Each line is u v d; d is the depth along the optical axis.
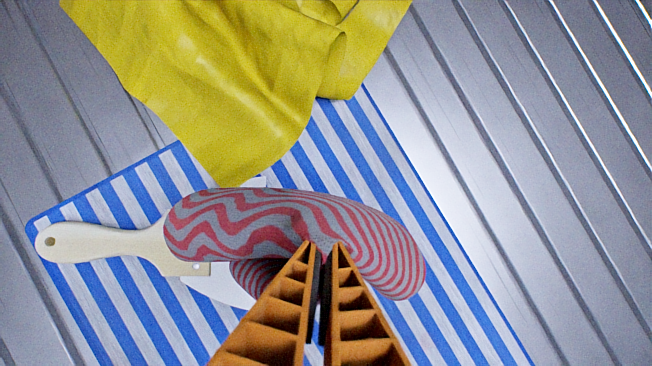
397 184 0.384
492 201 0.398
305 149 0.378
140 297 0.346
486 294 0.382
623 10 0.441
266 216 0.152
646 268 0.409
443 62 0.413
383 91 0.398
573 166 0.412
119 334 0.341
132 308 0.344
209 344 0.348
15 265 0.341
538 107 0.415
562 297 0.395
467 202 0.395
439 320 0.374
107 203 0.352
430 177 0.393
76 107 0.371
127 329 0.342
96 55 0.369
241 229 0.162
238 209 0.180
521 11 0.426
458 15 0.417
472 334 0.376
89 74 0.366
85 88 0.364
